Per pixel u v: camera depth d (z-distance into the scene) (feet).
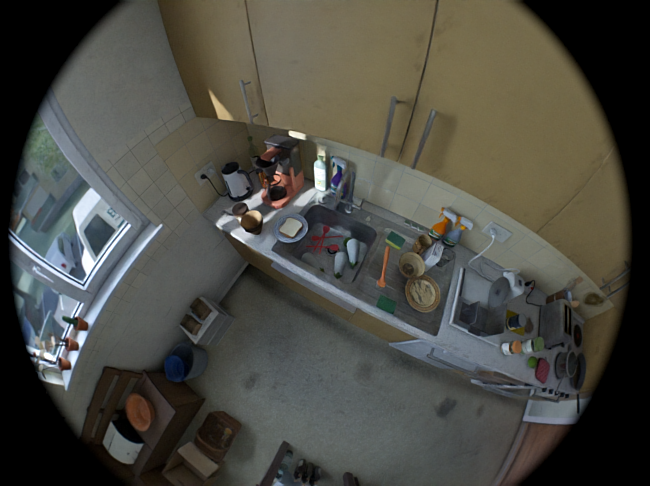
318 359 4.849
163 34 1.310
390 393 4.257
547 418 1.912
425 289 2.848
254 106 1.973
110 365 2.332
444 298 2.750
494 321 2.164
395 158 1.680
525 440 2.302
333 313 5.022
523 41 0.383
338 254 3.608
